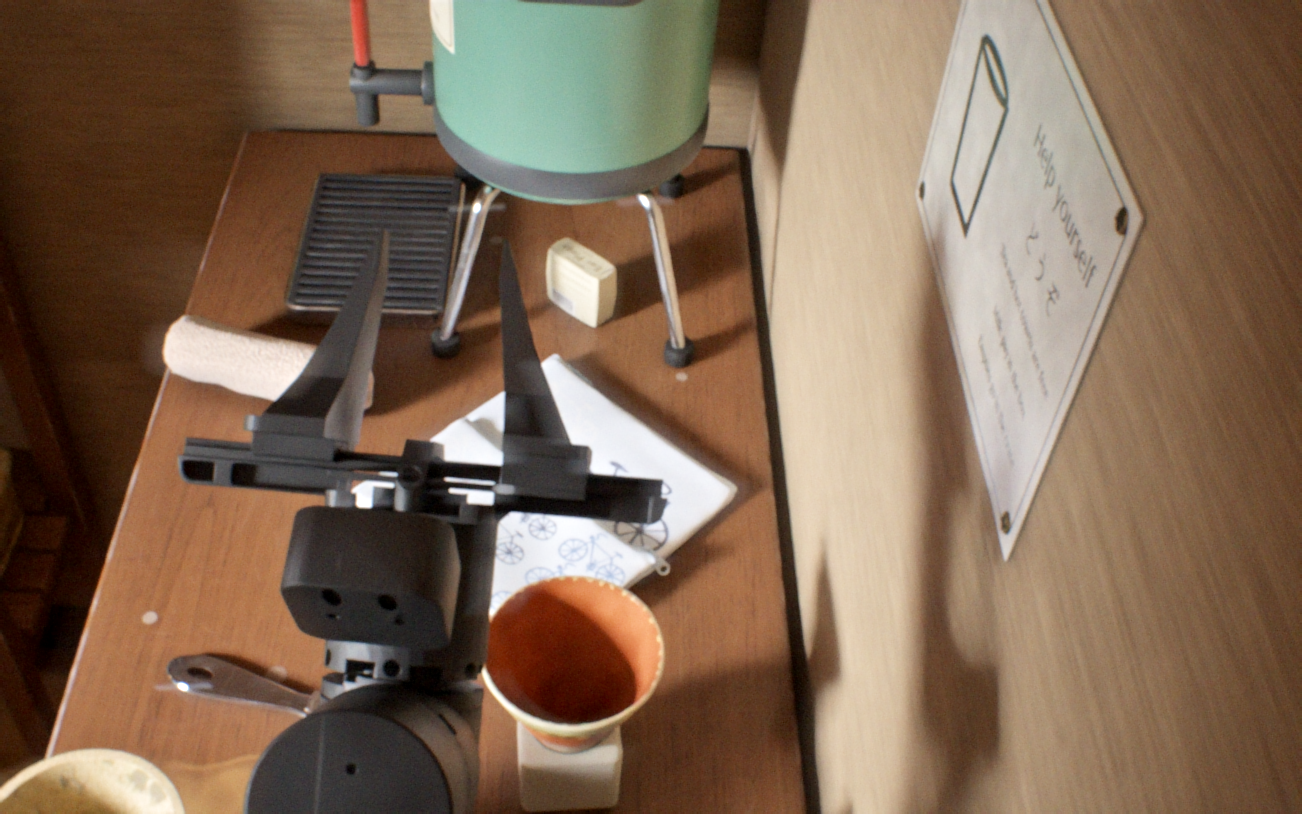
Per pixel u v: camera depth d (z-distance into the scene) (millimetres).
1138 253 375
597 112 892
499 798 782
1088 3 416
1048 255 444
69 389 1473
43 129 1232
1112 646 384
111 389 1473
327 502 461
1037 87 459
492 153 930
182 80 1198
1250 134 312
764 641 868
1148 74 370
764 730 823
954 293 554
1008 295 485
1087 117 412
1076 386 417
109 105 1215
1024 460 462
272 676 828
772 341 1062
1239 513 312
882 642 663
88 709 804
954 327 553
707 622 876
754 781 799
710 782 797
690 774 800
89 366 1448
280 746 399
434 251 1080
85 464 1560
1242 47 316
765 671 853
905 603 622
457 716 463
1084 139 414
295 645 845
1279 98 298
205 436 958
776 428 1026
